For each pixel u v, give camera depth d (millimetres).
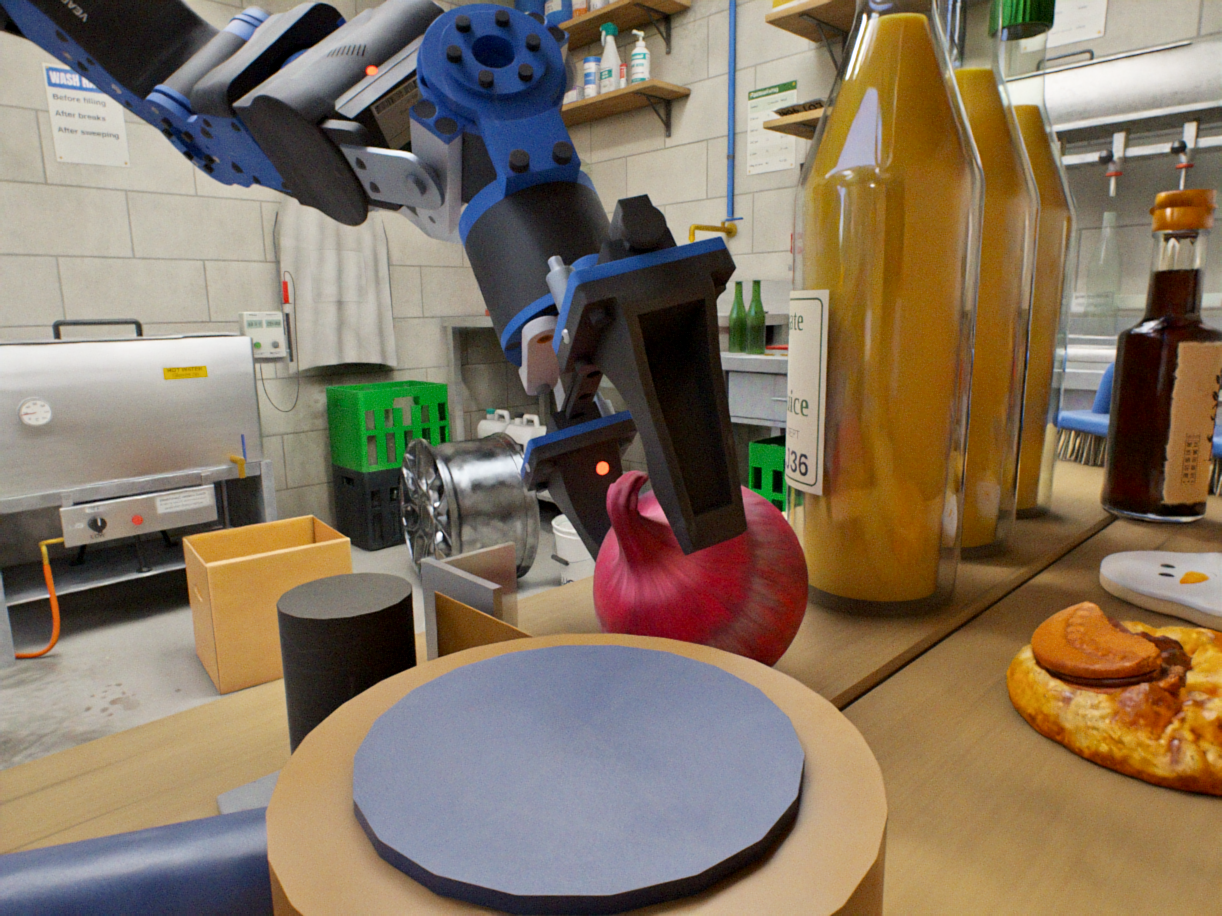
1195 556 373
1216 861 185
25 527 2459
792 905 104
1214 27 1951
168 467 2349
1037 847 191
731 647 241
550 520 3509
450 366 3580
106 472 2239
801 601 253
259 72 369
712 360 217
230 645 1937
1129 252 2143
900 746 235
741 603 239
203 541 2151
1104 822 200
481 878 106
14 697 1956
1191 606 320
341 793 130
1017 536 442
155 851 131
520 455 2576
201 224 2857
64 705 1912
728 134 2995
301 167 356
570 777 128
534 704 152
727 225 3077
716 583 239
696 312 218
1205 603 316
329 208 370
